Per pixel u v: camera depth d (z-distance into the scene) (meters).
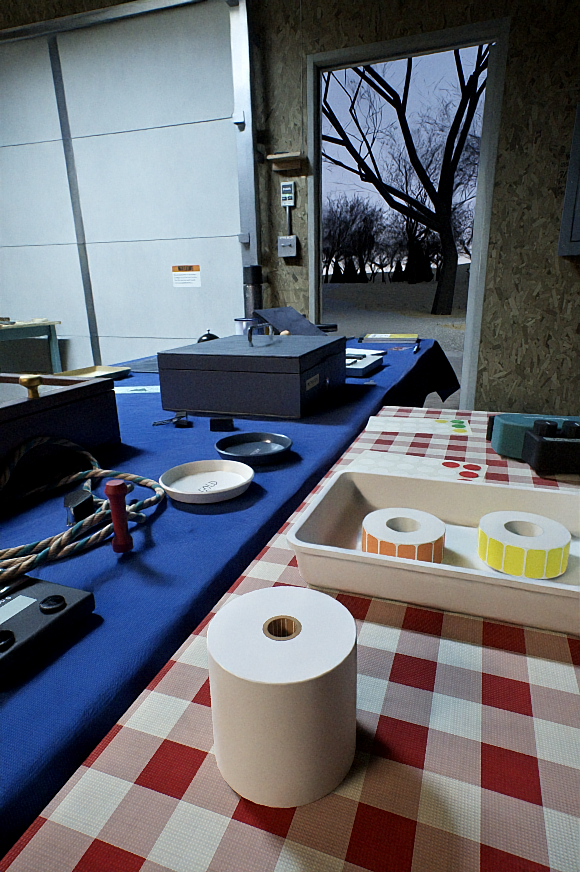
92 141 3.247
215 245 3.155
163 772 0.217
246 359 0.776
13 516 0.462
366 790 0.207
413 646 0.287
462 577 0.294
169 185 3.152
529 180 2.584
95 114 3.191
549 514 0.405
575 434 0.525
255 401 0.790
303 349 0.819
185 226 3.188
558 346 2.738
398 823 0.195
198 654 0.284
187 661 0.279
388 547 0.349
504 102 2.535
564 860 0.183
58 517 0.458
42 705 0.253
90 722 0.247
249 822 0.196
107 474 0.531
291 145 2.920
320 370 0.860
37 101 3.300
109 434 0.652
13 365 3.979
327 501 0.409
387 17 2.605
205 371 0.804
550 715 0.241
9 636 0.275
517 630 0.299
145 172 3.182
